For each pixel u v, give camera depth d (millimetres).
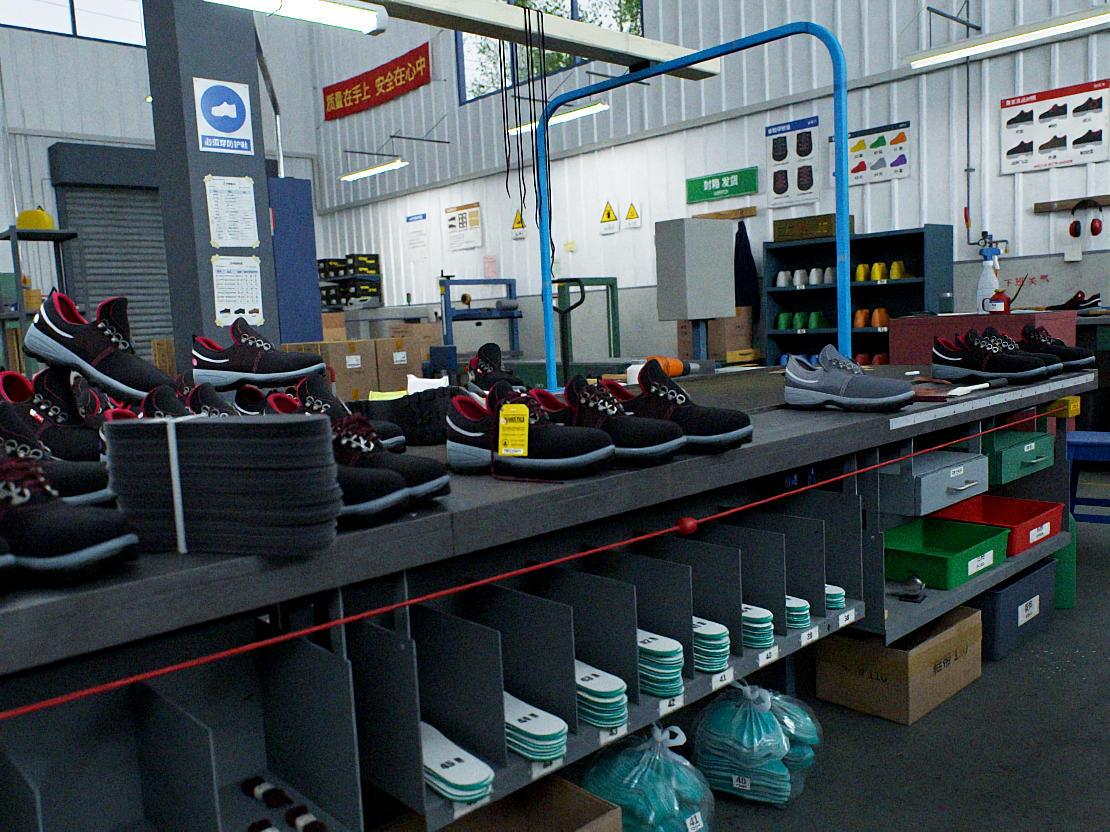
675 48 2688
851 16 6313
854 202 6446
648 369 1640
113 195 10111
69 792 1173
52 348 1637
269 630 1295
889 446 2500
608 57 2585
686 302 3474
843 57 2215
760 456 1678
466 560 1542
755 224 7062
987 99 5715
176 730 1102
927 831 1740
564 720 1432
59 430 1644
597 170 8202
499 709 1316
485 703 1340
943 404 2167
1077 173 5399
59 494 1290
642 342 8019
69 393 1674
